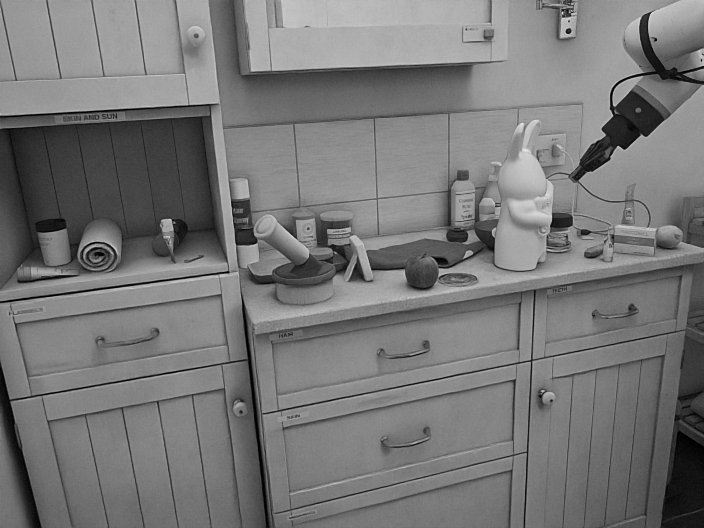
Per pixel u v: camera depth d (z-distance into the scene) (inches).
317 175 57.88
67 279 42.09
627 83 65.80
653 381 55.22
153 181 52.74
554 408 52.51
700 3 43.97
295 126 55.97
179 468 47.01
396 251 54.35
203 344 44.83
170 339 43.97
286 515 46.87
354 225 60.42
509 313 48.30
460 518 52.74
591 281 49.57
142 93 38.71
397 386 46.72
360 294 44.73
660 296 52.64
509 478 53.17
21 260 46.96
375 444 47.89
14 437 43.92
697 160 71.58
